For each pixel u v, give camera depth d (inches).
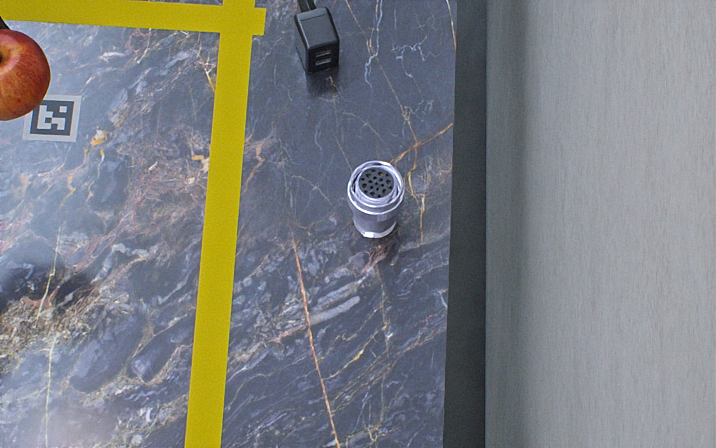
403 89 72.43
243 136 71.43
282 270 69.03
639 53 46.50
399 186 68.43
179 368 67.29
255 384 67.07
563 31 65.00
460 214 103.07
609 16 52.60
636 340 45.33
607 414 50.12
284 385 67.07
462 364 99.23
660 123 42.78
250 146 71.25
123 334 67.83
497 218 94.02
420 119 71.87
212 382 67.07
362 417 66.59
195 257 69.20
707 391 35.89
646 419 43.33
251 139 71.38
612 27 51.86
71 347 67.58
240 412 66.60
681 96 40.04
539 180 72.04
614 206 50.16
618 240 49.14
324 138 71.45
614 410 48.78
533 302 72.78
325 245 69.49
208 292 68.59
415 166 70.98
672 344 40.09
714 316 35.44
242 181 70.60
